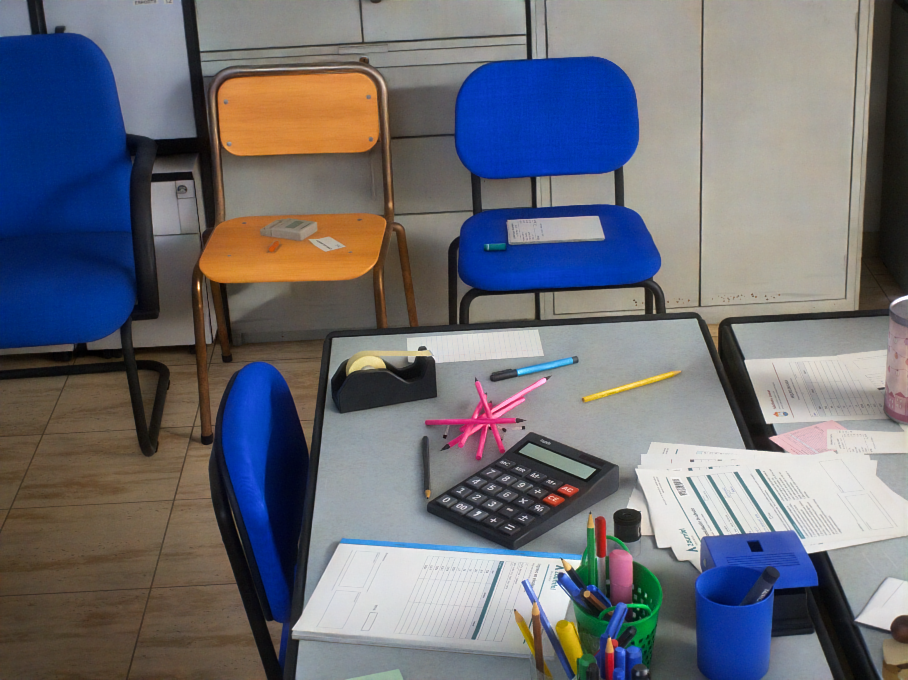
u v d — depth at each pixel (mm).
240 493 2223
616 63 4209
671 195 4351
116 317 3778
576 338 2640
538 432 2357
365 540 2099
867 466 2216
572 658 1728
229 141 4132
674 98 4248
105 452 3993
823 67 4225
